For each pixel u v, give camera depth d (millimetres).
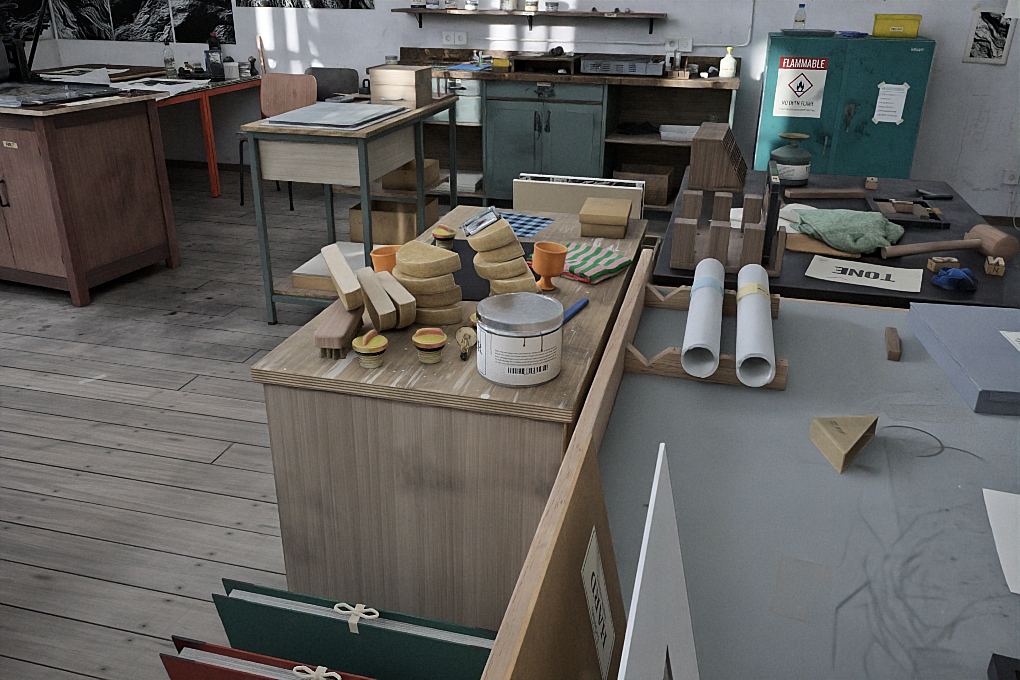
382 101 3877
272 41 6189
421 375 1218
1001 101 5156
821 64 4859
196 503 2460
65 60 6684
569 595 433
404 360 1266
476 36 5802
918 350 1321
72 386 3151
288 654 1193
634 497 936
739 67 5421
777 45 4879
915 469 996
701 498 935
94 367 3305
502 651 625
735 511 913
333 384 1211
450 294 1391
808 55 4858
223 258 4604
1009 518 904
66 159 3718
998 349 1234
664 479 495
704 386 1195
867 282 1616
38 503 2450
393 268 1432
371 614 1133
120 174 4013
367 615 1137
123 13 6396
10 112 3549
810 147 5048
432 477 1243
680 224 1649
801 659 714
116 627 1987
